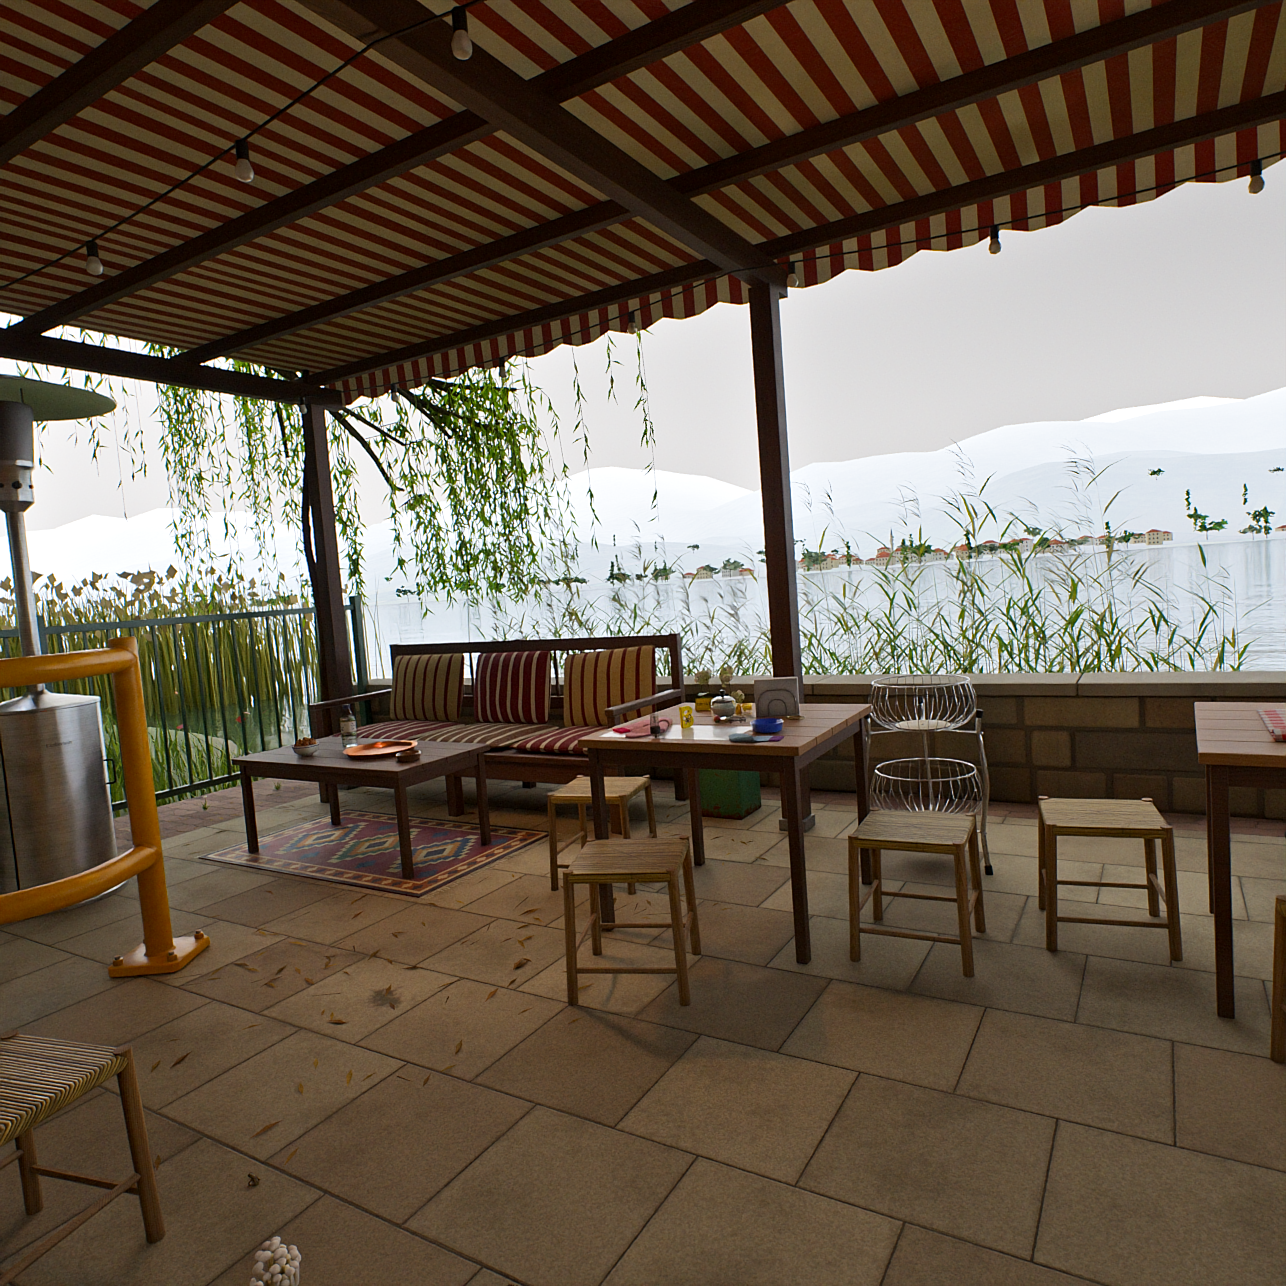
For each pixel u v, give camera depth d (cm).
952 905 279.4
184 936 302.2
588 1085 193.6
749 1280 136.6
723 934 270.2
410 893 327.7
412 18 187.8
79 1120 194.4
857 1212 149.3
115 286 344.5
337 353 480.1
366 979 256.8
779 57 233.8
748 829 380.0
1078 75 255.7
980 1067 189.2
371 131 255.1
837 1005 220.9
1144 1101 173.4
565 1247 146.3
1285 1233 137.7
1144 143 287.8
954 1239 141.7
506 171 286.1
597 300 404.3
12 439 339.0
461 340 449.5
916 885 299.1
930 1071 189.2
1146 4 222.7
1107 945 242.9
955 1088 182.4
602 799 276.8
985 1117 172.2
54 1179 174.2
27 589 347.4
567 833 394.7
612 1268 141.0
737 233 358.0
